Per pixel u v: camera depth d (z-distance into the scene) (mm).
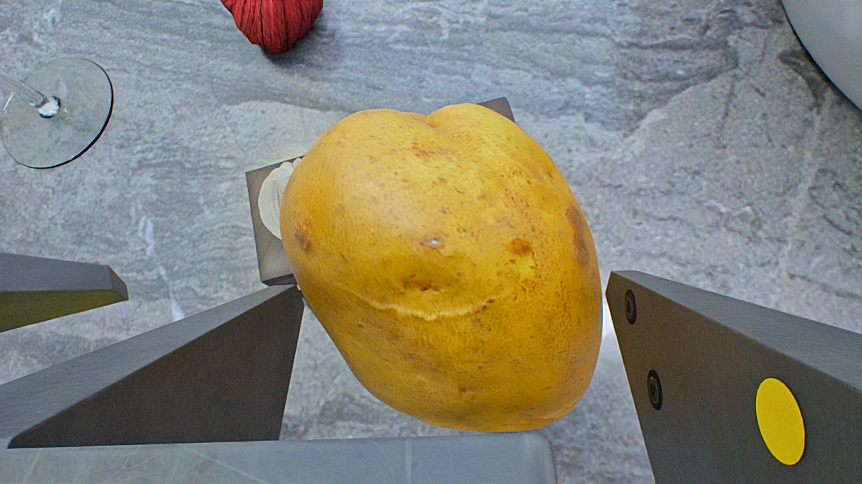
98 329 278
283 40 285
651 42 271
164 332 98
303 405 251
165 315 274
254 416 115
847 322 224
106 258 288
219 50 313
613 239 248
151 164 300
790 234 237
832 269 230
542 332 124
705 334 89
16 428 56
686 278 239
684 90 262
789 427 67
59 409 61
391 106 285
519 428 156
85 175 305
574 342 133
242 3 271
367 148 114
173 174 296
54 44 334
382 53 295
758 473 75
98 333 278
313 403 251
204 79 309
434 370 125
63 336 280
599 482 223
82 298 131
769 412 71
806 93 252
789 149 246
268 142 291
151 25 326
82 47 330
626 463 224
